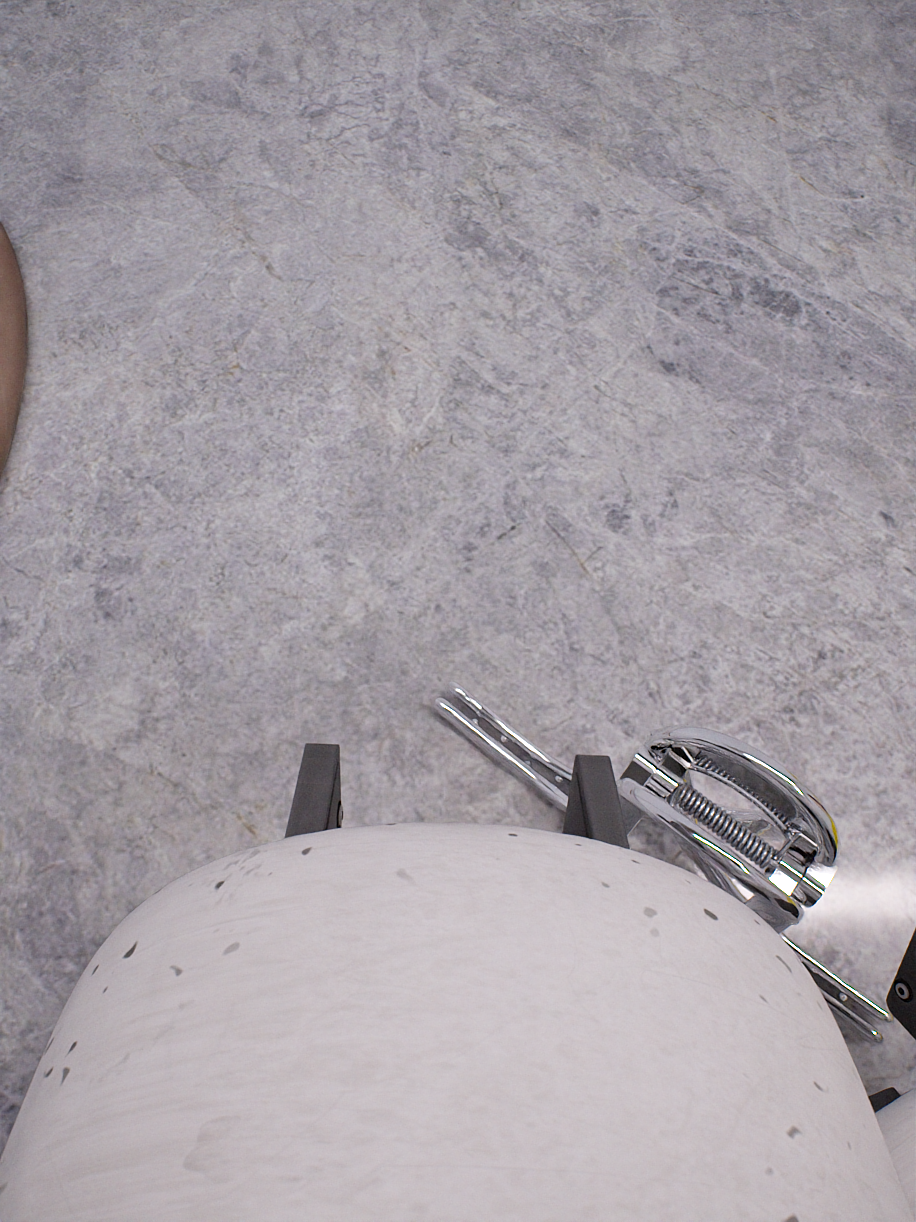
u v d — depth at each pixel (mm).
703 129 257
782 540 210
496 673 195
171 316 225
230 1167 53
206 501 207
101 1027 68
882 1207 60
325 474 211
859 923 180
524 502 211
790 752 192
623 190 247
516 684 195
